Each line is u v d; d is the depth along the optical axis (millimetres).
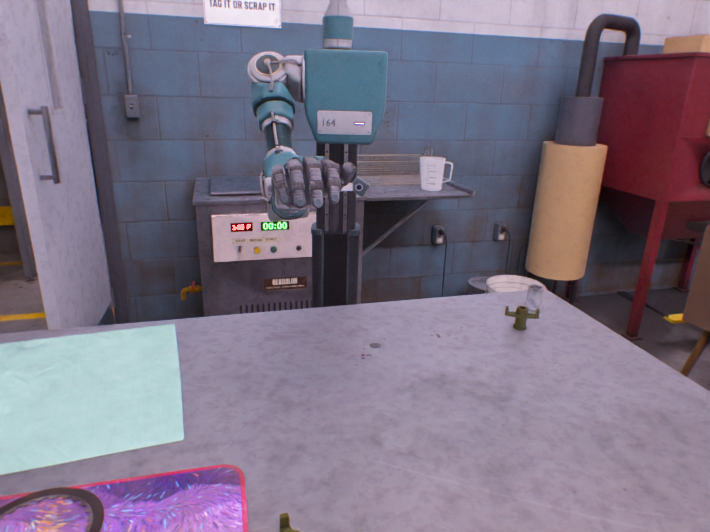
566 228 2877
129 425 679
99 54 2341
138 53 2380
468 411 732
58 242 1951
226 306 2301
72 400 727
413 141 2870
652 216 2753
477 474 614
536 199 2990
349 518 546
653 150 2711
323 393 764
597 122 2764
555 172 2825
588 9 2884
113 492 567
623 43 3009
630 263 3575
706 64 2472
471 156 2992
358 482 596
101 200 2538
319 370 824
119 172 2526
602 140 3062
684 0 3021
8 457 616
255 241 2206
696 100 2525
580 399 769
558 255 2935
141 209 2610
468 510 561
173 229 2685
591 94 3064
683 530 544
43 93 1876
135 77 2409
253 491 578
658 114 2666
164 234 2681
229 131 2598
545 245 2960
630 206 2991
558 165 2805
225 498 564
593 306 3393
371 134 1293
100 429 669
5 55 1612
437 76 2784
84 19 2274
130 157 2517
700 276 2207
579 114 2732
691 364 2328
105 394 744
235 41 2470
